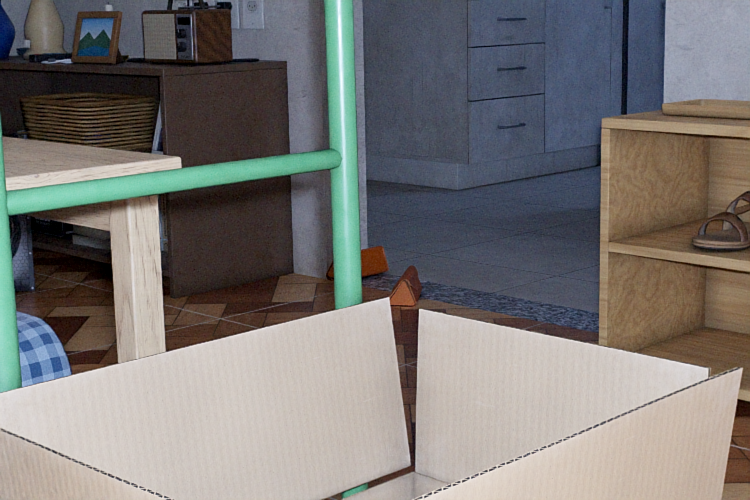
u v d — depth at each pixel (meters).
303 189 3.421
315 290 3.282
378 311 1.160
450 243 3.868
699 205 2.549
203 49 3.235
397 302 3.085
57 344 1.486
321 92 3.317
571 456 0.793
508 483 0.751
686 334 2.556
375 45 5.110
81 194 0.950
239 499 1.045
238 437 1.047
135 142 3.610
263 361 1.068
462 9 4.772
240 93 3.288
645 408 0.846
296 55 3.363
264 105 3.348
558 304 3.082
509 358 1.086
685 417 0.887
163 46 3.304
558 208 4.458
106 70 3.279
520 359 1.077
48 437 0.929
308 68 3.338
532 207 4.490
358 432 1.138
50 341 1.481
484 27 4.812
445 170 4.949
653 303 2.474
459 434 1.134
